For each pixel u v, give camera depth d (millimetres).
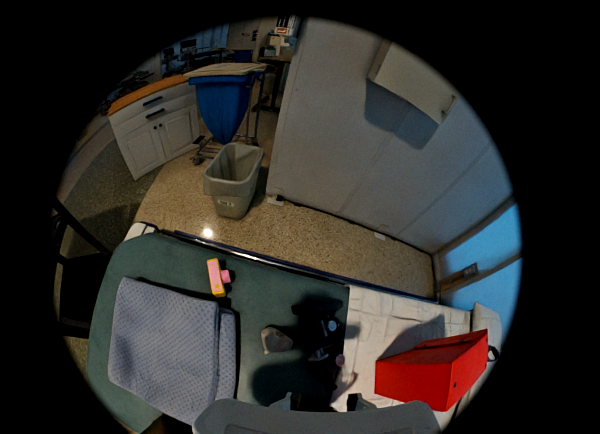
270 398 332
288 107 737
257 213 1310
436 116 395
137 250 410
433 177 821
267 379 353
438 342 347
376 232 1446
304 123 812
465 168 632
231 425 94
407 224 1281
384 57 282
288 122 824
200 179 1360
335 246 1313
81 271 672
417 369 250
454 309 520
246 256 611
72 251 836
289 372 368
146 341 309
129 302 311
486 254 793
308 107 718
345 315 448
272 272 466
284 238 1265
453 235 1167
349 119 723
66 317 500
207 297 407
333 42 356
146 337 313
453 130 492
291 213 1361
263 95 2399
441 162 704
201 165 1429
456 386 152
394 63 286
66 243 831
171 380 280
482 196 700
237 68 669
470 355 181
